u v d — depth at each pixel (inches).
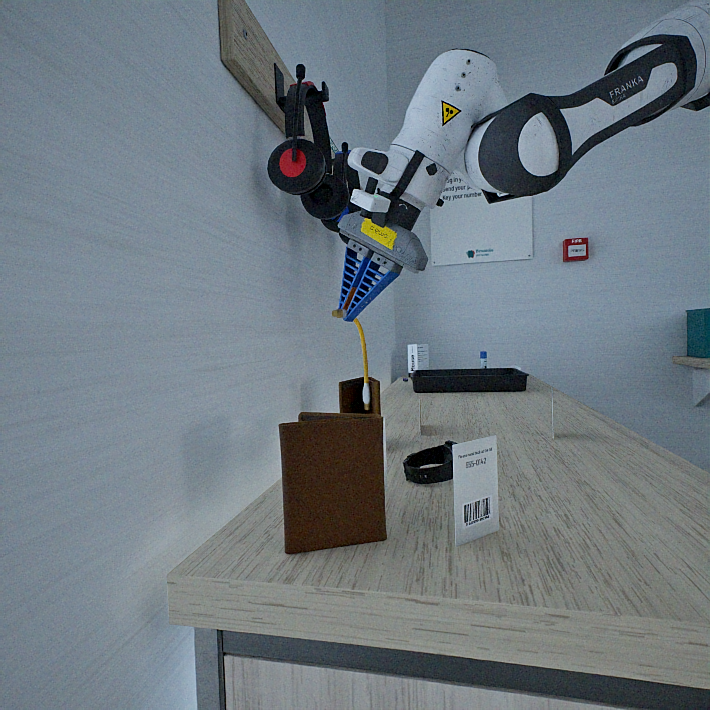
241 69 21.80
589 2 72.10
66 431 12.24
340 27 45.39
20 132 11.24
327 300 37.84
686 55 20.10
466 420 36.09
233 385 21.39
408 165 22.03
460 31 76.36
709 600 11.76
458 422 35.41
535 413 38.02
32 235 11.44
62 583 12.03
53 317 11.95
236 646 14.22
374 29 66.87
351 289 25.44
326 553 14.86
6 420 10.65
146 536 15.23
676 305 71.49
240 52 21.53
